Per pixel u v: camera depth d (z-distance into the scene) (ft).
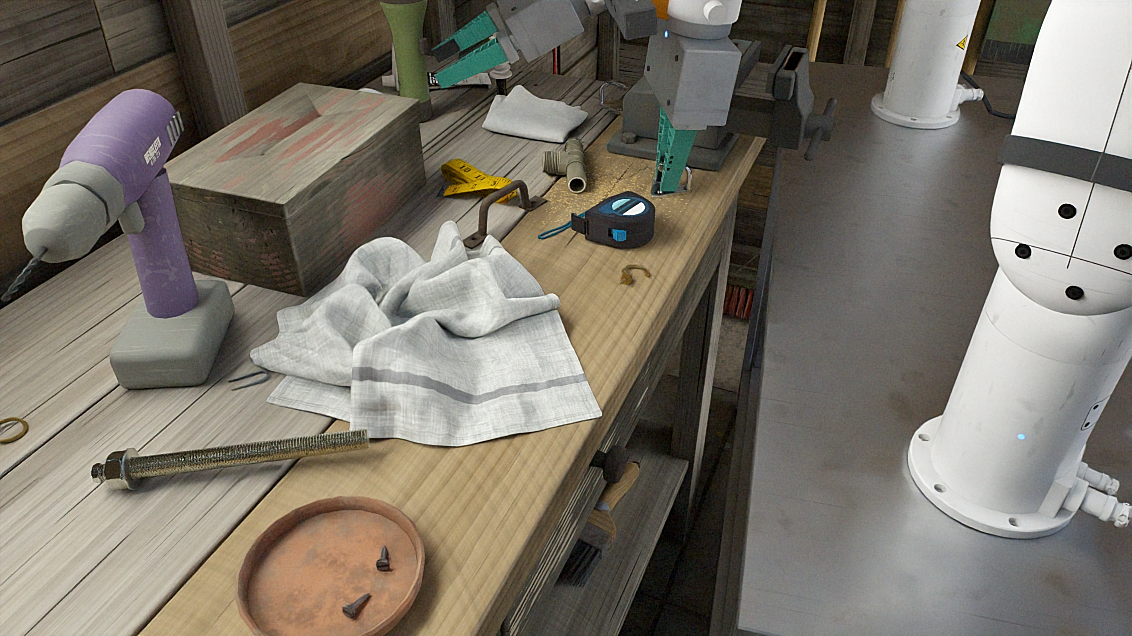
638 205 2.707
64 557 1.748
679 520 5.028
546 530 1.884
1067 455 1.880
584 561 4.042
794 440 2.246
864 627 1.791
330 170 2.475
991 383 1.857
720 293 4.086
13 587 1.688
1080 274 1.381
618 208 2.692
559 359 2.251
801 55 3.036
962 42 3.678
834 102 3.249
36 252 1.645
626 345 2.308
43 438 2.038
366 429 1.949
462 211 2.922
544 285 2.547
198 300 2.273
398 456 1.976
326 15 3.772
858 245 3.040
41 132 2.631
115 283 2.582
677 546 5.168
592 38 6.950
